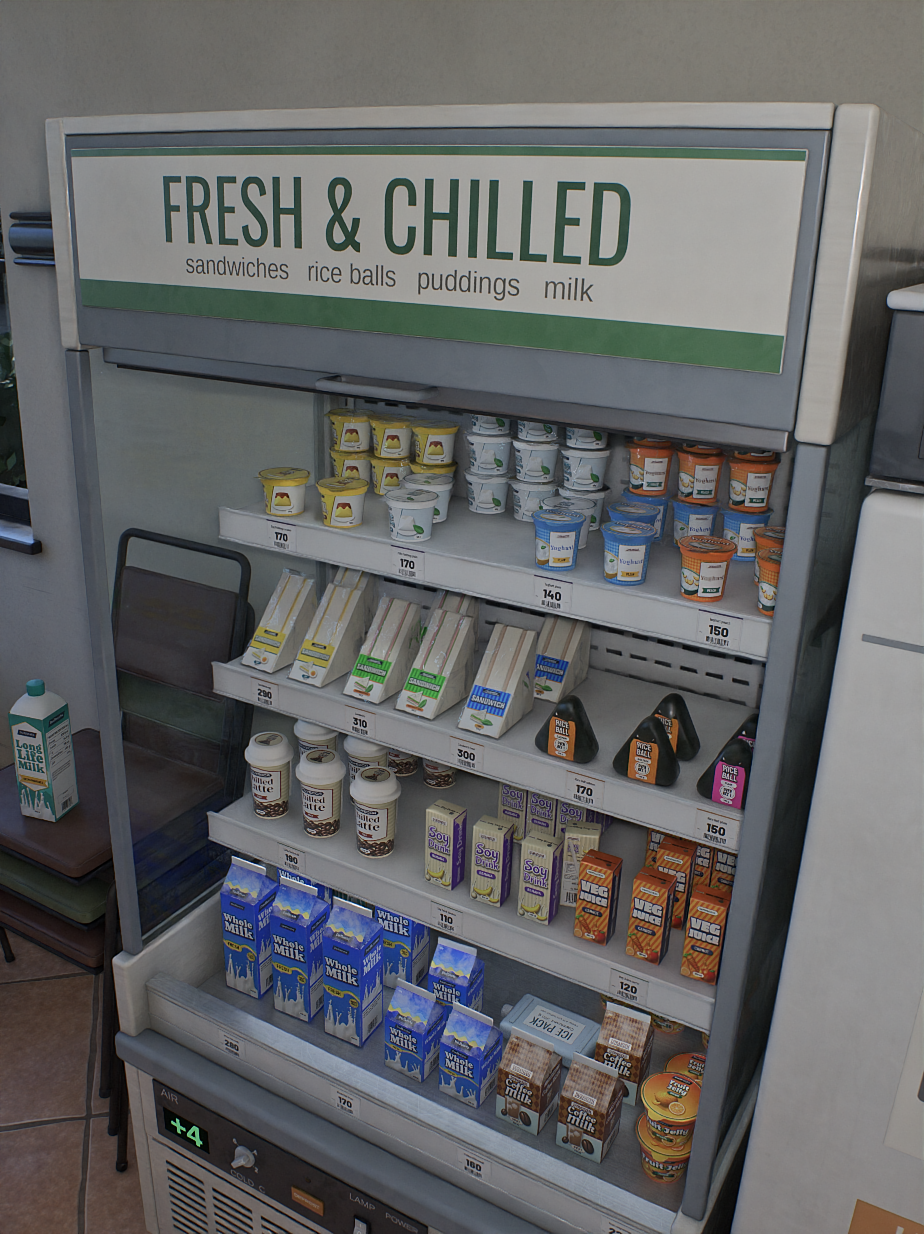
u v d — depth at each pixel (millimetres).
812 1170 1064
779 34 1412
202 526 2214
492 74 1627
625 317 929
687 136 862
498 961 1836
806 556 917
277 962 1666
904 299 796
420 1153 1424
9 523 2616
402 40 1683
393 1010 1567
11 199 2221
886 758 903
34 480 2441
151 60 1938
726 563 1260
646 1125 1415
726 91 1468
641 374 941
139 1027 1636
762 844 1018
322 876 1584
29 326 2303
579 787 1344
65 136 1200
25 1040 2282
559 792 1362
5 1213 1875
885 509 846
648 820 1307
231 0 1817
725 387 908
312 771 1595
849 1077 1011
